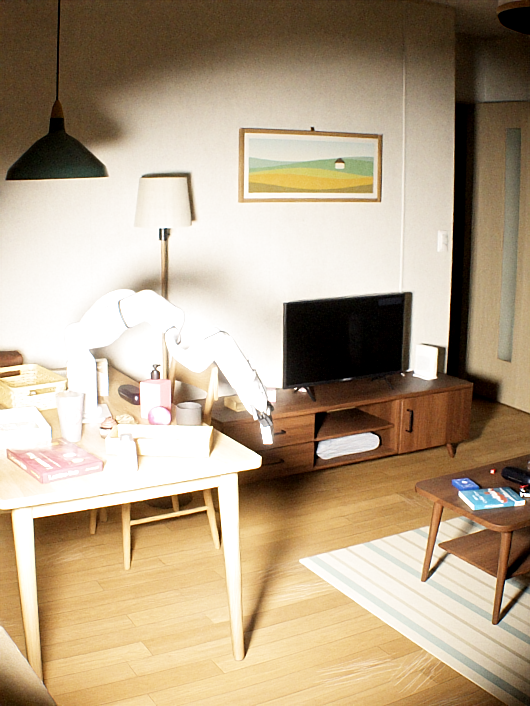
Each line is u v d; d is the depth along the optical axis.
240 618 2.675
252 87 4.072
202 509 3.494
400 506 4.018
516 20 2.764
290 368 4.215
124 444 2.393
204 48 3.911
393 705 2.444
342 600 3.120
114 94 3.748
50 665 2.632
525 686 2.494
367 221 4.547
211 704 2.458
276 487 4.267
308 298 4.456
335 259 4.493
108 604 3.062
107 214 3.848
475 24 5.122
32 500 2.219
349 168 4.408
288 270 4.367
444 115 4.672
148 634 2.861
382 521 3.846
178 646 2.789
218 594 3.165
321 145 4.301
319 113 4.281
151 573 3.324
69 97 3.650
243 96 4.059
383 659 2.708
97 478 2.364
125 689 2.521
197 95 3.944
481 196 5.743
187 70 3.894
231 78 4.010
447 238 4.831
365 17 4.303
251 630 2.905
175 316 2.501
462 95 5.621
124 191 3.866
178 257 4.060
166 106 3.881
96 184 3.794
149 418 2.799
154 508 3.981
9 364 3.344
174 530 3.740
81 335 2.843
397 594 3.147
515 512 2.867
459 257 9.956
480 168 5.717
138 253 3.958
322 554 3.502
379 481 4.347
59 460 2.403
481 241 5.796
